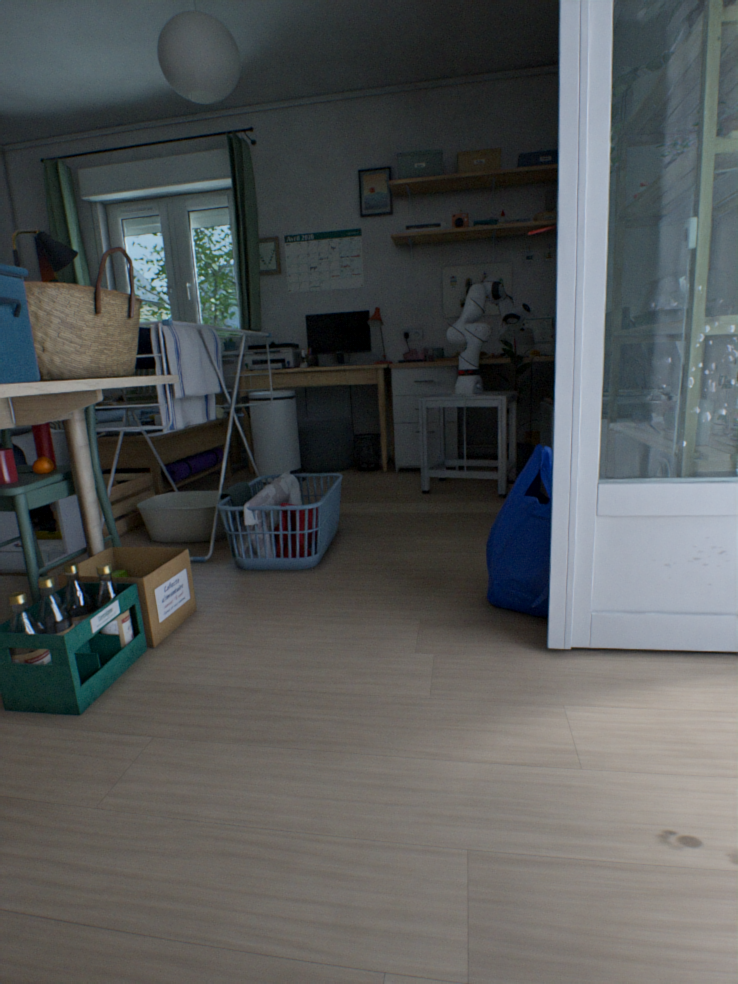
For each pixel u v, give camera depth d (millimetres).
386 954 671
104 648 1370
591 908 714
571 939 676
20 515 1503
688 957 643
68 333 1195
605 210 1125
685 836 814
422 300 4000
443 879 770
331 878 780
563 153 1102
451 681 1260
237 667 1364
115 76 3361
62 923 724
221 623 1610
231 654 1429
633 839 815
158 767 1022
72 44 2994
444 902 735
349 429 3907
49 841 861
